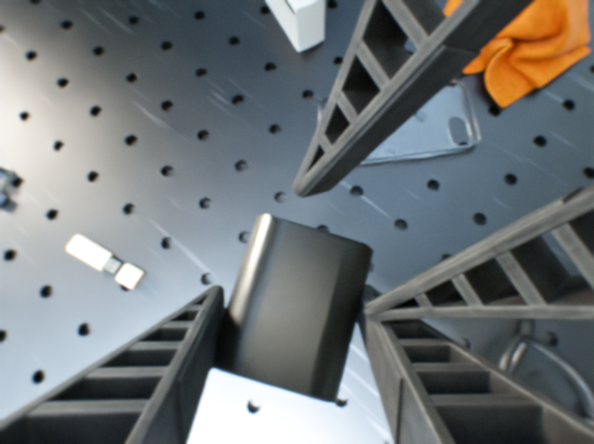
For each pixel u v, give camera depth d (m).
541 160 0.390
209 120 0.413
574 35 0.399
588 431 0.079
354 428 0.332
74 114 0.420
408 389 0.094
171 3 0.454
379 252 0.371
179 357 0.104
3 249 0.383
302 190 0.131
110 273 0.374
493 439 0.089
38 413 0.083
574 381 0.308
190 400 0.105
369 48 0.102
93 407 0.085
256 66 0.429
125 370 0.099
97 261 0.368
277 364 0.134
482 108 0.407
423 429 0.084
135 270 0.365
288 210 0.385
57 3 0.459
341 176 0.135
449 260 0.101
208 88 0.424
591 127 0.398
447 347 0.113
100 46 0.442
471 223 0.376
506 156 0.392
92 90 0.427
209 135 0.409
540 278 0.091
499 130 0.400
